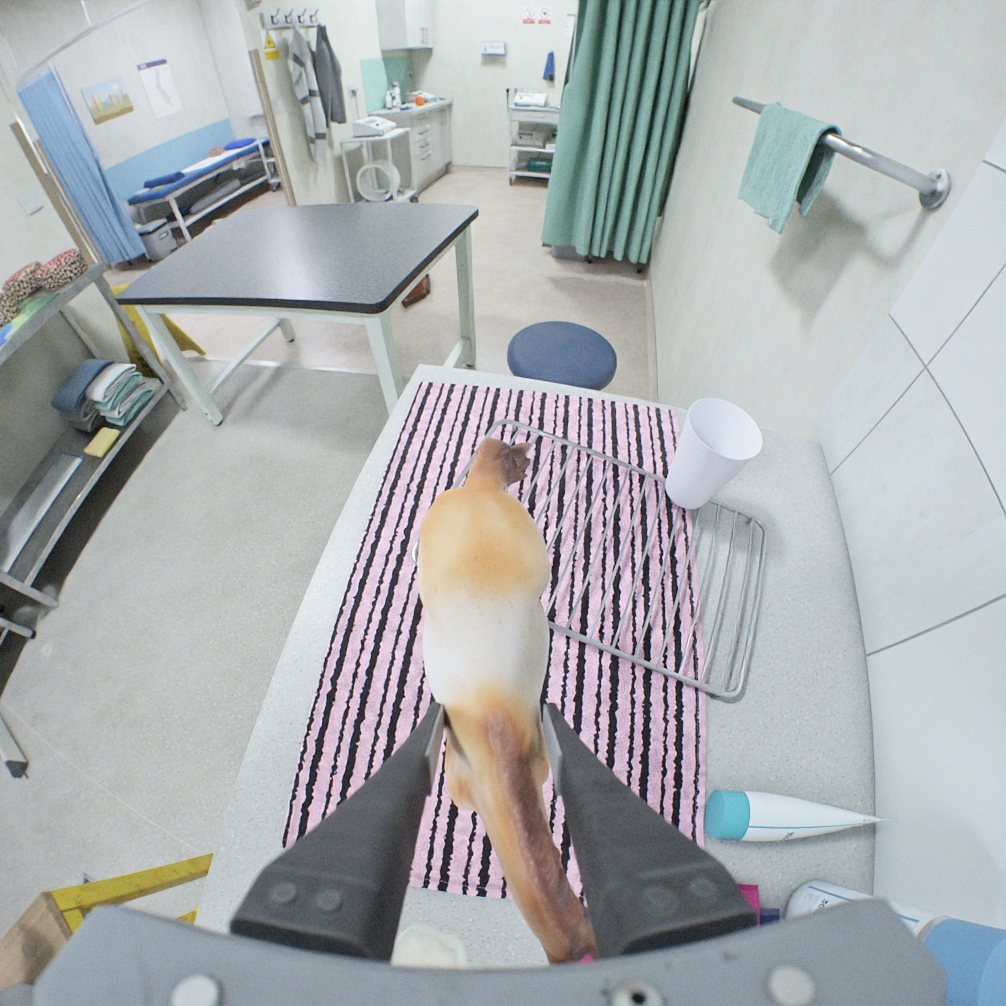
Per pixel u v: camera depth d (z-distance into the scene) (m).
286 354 1.996
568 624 0.355
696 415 0.381
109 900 0.327
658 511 0.422
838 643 0.358
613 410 0.518
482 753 0.123
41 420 1.337
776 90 0.630
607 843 0.066
